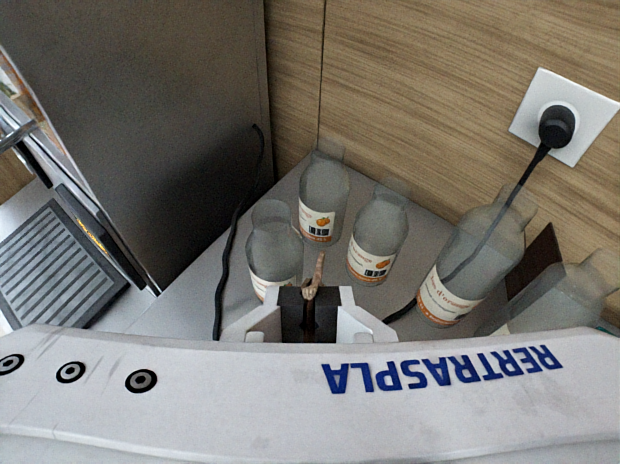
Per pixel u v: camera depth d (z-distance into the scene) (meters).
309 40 0.421
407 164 0.470
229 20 0.367
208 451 0.060
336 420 0.068
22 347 0.081
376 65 0.390
